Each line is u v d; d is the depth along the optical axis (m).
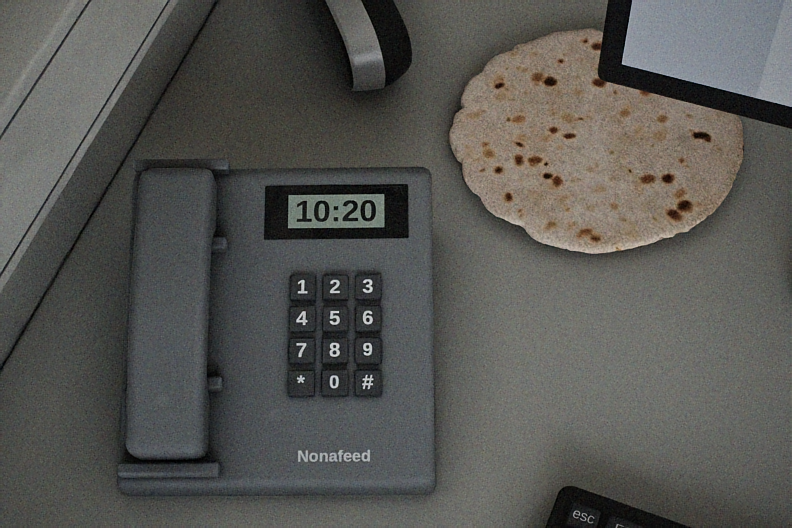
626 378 0.902
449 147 1.009
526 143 0.992
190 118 1.030
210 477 0.850
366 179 0.905
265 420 0.860
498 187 0.971
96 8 0.802
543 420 0.888
